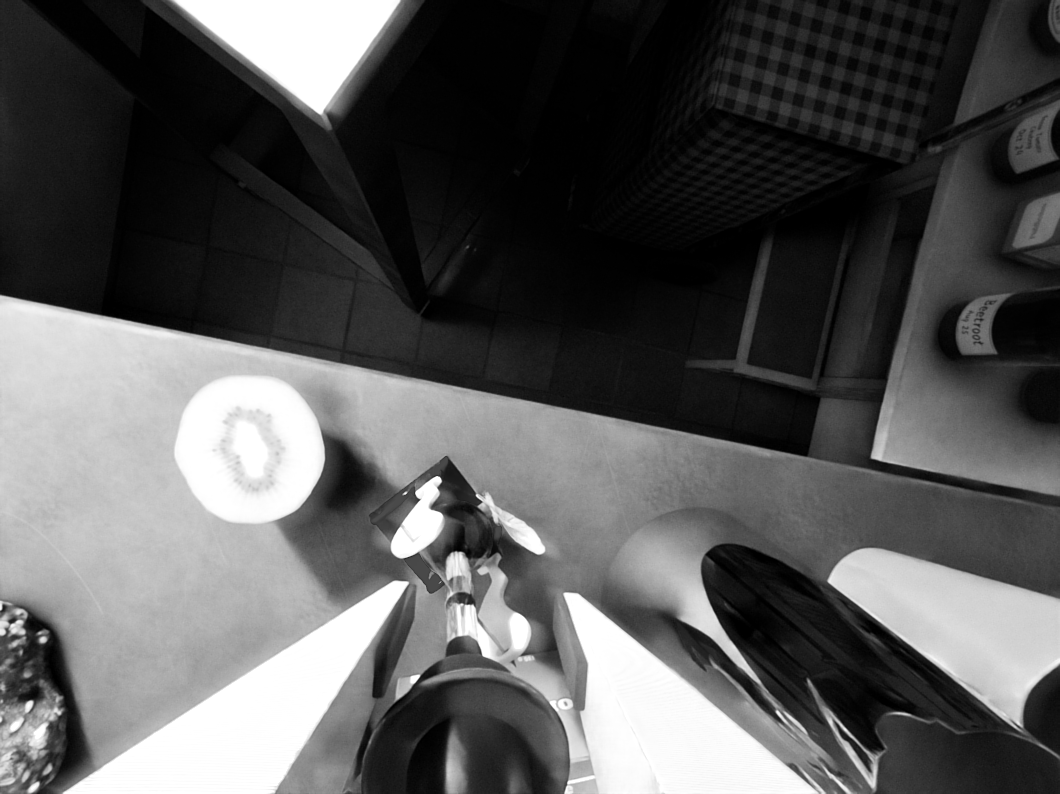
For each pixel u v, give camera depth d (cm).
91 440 22.1
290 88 20.3
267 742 5.1
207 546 23.0
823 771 13.1
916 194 85.9
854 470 27.6
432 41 104.2
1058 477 72.5
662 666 7.8
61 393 21.8
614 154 85.2
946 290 68.2
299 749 5.0
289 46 20.1
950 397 69.4
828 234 94.5
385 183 32.5
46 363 21.6
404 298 83.6
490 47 105.9
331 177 30.9
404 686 23.9
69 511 22.1
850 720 13.1
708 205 75.3
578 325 112.5
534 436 24.8
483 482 24.6
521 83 107.3
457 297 108.4
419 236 106.5
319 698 6.0
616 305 113.4
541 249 110.2
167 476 22.6
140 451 22.4
